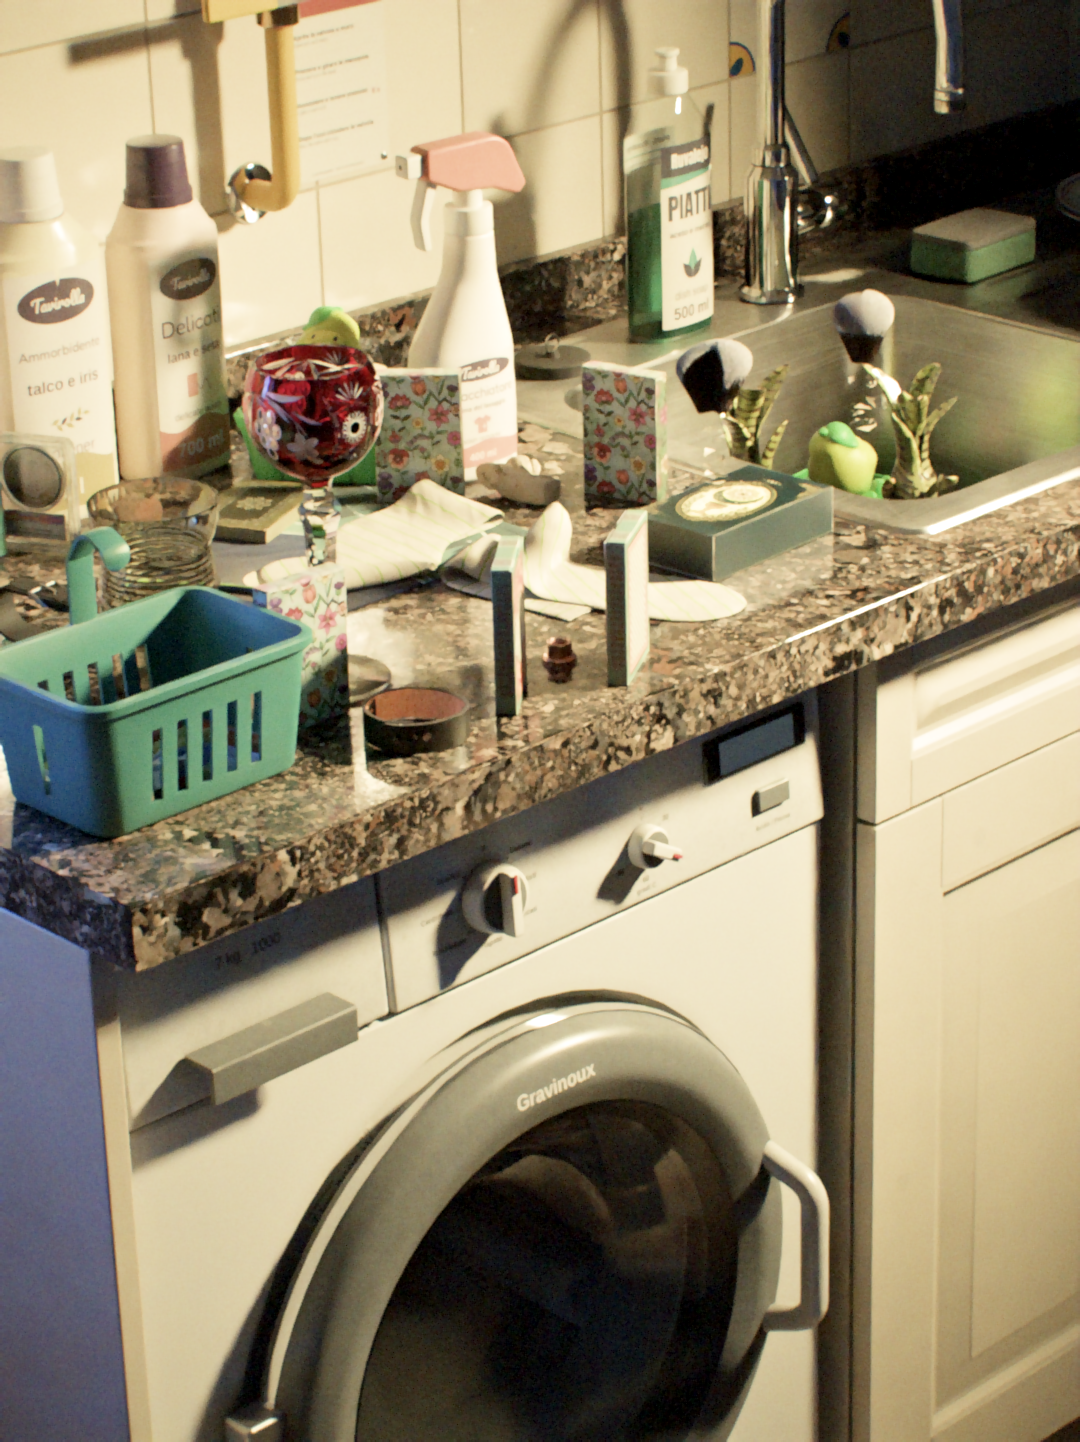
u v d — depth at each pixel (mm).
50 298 2457
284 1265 2233
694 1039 2386
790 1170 2445
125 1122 2063
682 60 2986
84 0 2552
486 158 2518
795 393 2938
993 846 2577
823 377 2958
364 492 2563
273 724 2099
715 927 2424
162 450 2575
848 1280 2630
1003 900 2609
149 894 1979
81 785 2033
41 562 2455
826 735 2481
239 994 2132
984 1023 2629
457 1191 2257
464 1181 2255
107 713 1999
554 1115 2300
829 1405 2686
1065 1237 2782
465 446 2566
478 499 2547
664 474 2522
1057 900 2652
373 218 2796
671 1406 2489
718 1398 2496
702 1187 2446
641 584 2246
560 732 2168
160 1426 2181
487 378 2559
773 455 2935
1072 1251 2794
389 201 2803
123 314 2541
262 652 2068
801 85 3097
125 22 2582
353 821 2064
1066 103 3343
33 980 2059
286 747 2114
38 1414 2204
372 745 2153
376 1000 2210
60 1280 2137
